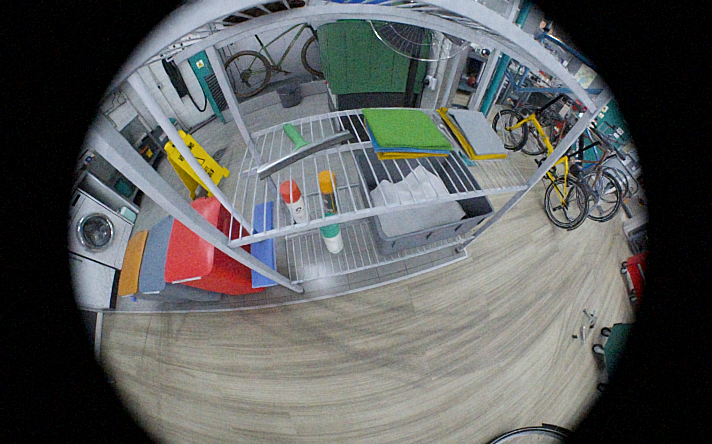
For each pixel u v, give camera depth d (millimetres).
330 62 611
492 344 704
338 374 685
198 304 774
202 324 727
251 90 1867
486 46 255
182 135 702
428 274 900
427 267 912
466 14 52
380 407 599
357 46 539
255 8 72
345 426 543
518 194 446
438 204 788
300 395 619
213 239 259
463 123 390
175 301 676
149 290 370
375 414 579
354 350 742
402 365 703
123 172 73
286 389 627
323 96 1793
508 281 860
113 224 702
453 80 649
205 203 503
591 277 783
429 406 582
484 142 383
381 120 397
